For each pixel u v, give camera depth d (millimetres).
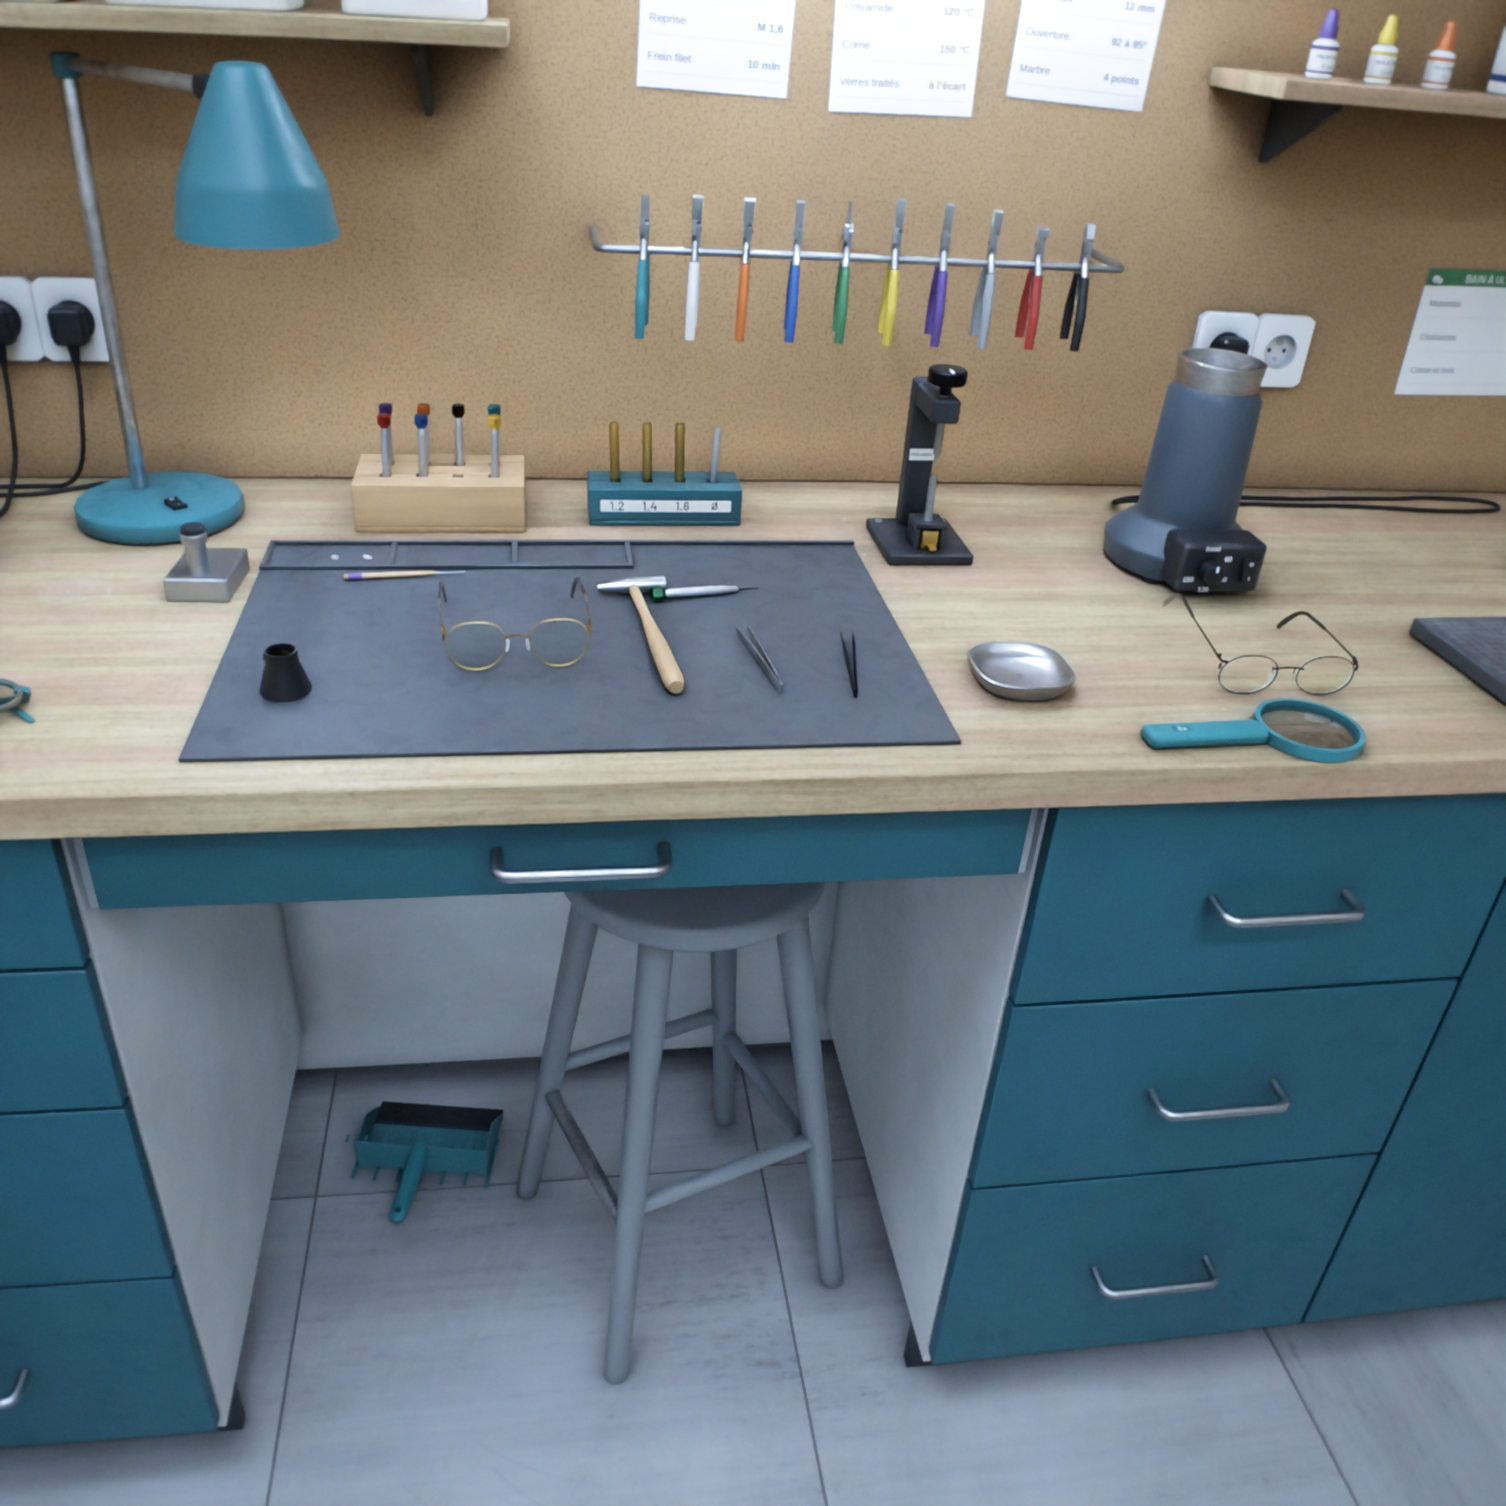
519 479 1311
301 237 964
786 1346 1548
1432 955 1187
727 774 950
